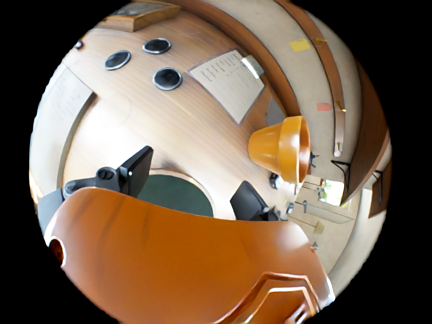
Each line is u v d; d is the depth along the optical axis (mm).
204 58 152
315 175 573
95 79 59
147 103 128
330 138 270
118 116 108
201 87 166
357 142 125
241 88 206
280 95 295
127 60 78
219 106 191
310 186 2306
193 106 166
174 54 122
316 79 141
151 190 129
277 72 215
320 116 243
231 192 240
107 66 60
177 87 145
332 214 777
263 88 250
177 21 80
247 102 221
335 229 1018
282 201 444
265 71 240
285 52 136
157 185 132
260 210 70
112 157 114
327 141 297
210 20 105
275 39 110
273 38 110
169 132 155
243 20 85
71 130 52
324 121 242
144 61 100
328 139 284
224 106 191
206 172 199
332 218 877
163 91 135
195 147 181
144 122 132
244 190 94
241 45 181
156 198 134
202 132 183
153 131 142
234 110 205
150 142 143
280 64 190
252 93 226
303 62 125
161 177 134
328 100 161
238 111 210
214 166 206
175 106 151
